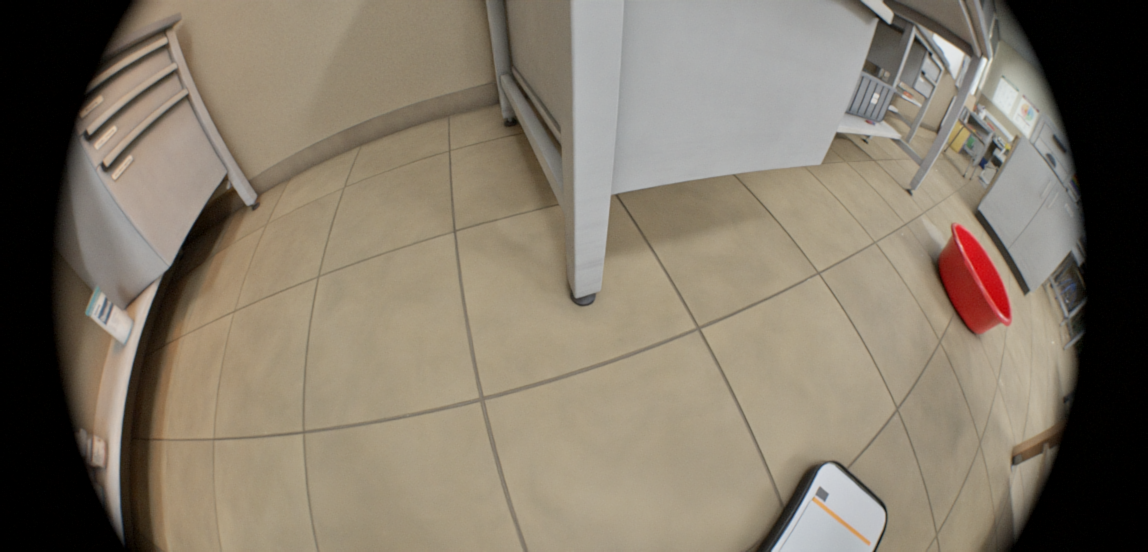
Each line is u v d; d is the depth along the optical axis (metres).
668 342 0.437
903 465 0.254
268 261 0.560
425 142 0.806
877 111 0.647
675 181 0.344
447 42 0.712
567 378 0.411
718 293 0.483
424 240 0.570
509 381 0.409
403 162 0.748
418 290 0.499
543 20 0.341
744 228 0.572
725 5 0.177
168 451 0.216
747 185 0.658
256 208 0.715
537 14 0.356
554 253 0.538
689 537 0.276
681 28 0.194
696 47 0.211
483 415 0.381
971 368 0.305
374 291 0.499
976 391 0.266
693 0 0.173
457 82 0.831
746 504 0.291
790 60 0.231
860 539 0.192
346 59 0.614
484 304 0.481
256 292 0.502
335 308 0.478
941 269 0.470
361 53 0.623
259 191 0.758
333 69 0.616
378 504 0.295
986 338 0.333
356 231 0.595
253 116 0.564
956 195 0.833
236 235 0.643
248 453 0.293
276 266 0.548
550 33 0.335
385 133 0.861
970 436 0.214
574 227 0.334
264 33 0.396
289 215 0.663
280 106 0.602
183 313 0.458
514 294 0.491
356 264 0.538
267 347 0.422
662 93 0.246
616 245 0.546
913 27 0.396
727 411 0.371
